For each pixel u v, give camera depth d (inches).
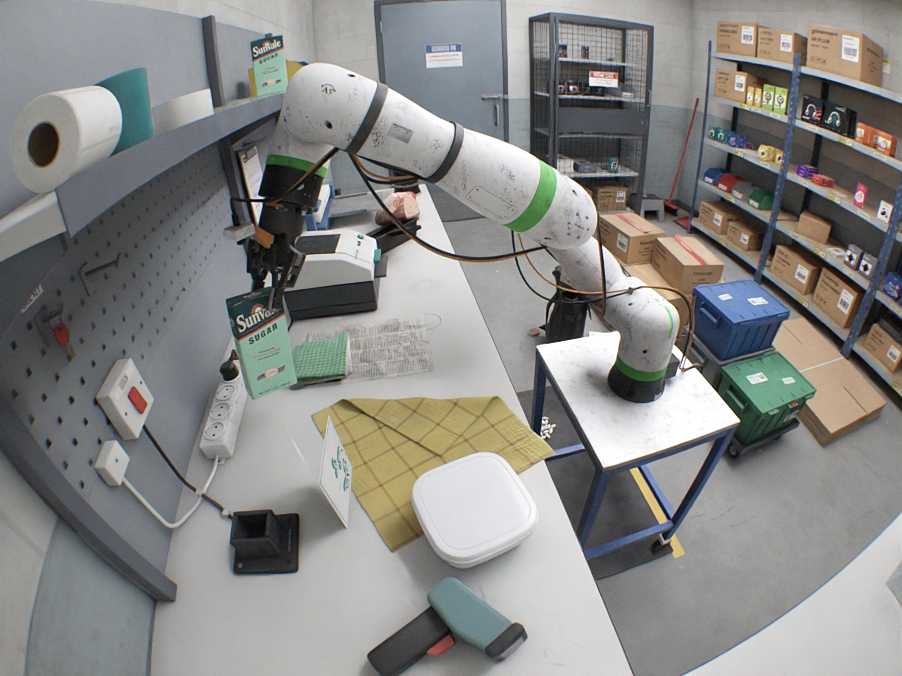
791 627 14.36
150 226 24.02
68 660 7.71
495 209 24.40
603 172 140.67
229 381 30.38
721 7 105.66
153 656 13.62
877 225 65.94
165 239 26.82
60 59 11.17
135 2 17.33
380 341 37.00
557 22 103.06
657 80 137.30
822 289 89.88
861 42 52.03
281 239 24.05
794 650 13.19
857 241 84.56
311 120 18.24
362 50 113.96
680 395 40.04
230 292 39.46
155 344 23.84
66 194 6.18
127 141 13.26
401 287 44.69
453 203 151.70
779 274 105.21
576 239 26.92
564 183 25.21
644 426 37.15
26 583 7.64
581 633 16.87
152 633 14.90
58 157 8.29
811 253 100.63
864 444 60.52
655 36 126.36
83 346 15.86
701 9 115.73
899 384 64.62
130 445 18.82
